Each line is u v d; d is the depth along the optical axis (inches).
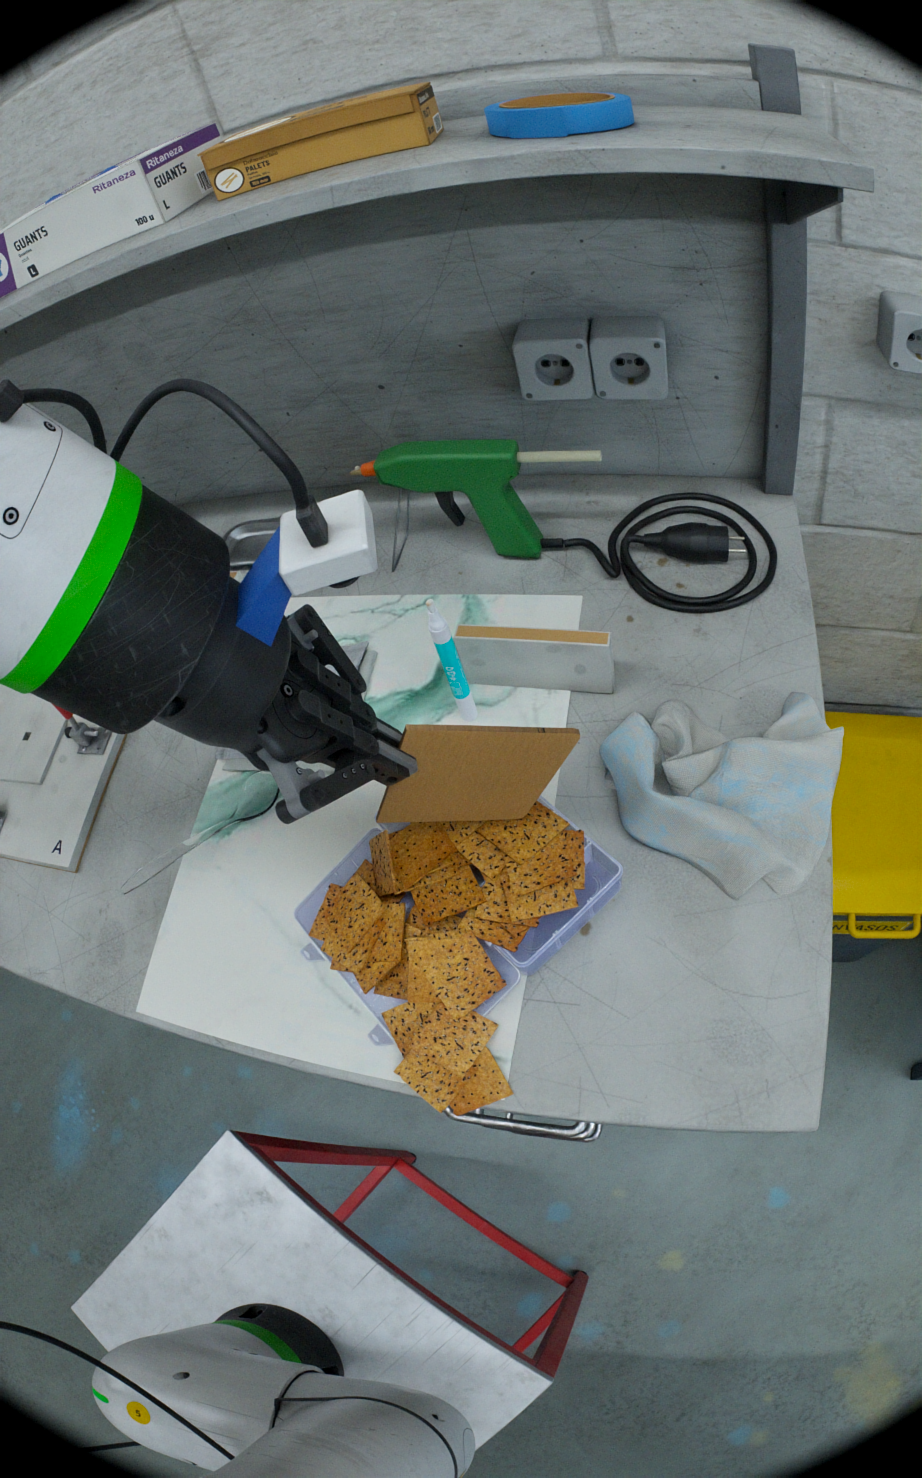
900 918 37.06
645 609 27.89
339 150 15.33
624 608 28.11
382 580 31.65
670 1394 34.70
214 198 17.33
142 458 36.06
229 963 23.36
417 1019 20.57
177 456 35.71
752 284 22.41
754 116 14.38
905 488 29.84
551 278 24.36
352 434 33.14
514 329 26.79
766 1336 35.80
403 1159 45.76
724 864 21.32
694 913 21.32
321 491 36.36
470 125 16.55
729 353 25.45
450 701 27.27
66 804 28.00
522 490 33.10
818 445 29.50
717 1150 45.52
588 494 32.10
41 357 29.90
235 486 37.23
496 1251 44.54
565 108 12.78
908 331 21.13
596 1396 35.87
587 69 16.96
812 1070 17.86
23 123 18.36
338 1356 20.45
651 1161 46.25
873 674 42.05
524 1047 20.24
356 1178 49.55
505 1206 46.49
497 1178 47.85
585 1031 20.13
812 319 24.07
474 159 13.21
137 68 16.97
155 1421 12.13
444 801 19.28
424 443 27.27
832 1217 40.04
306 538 10.96
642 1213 44.12
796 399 25.42
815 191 14.06
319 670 14.86
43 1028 61.08
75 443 9.19
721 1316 37.82
